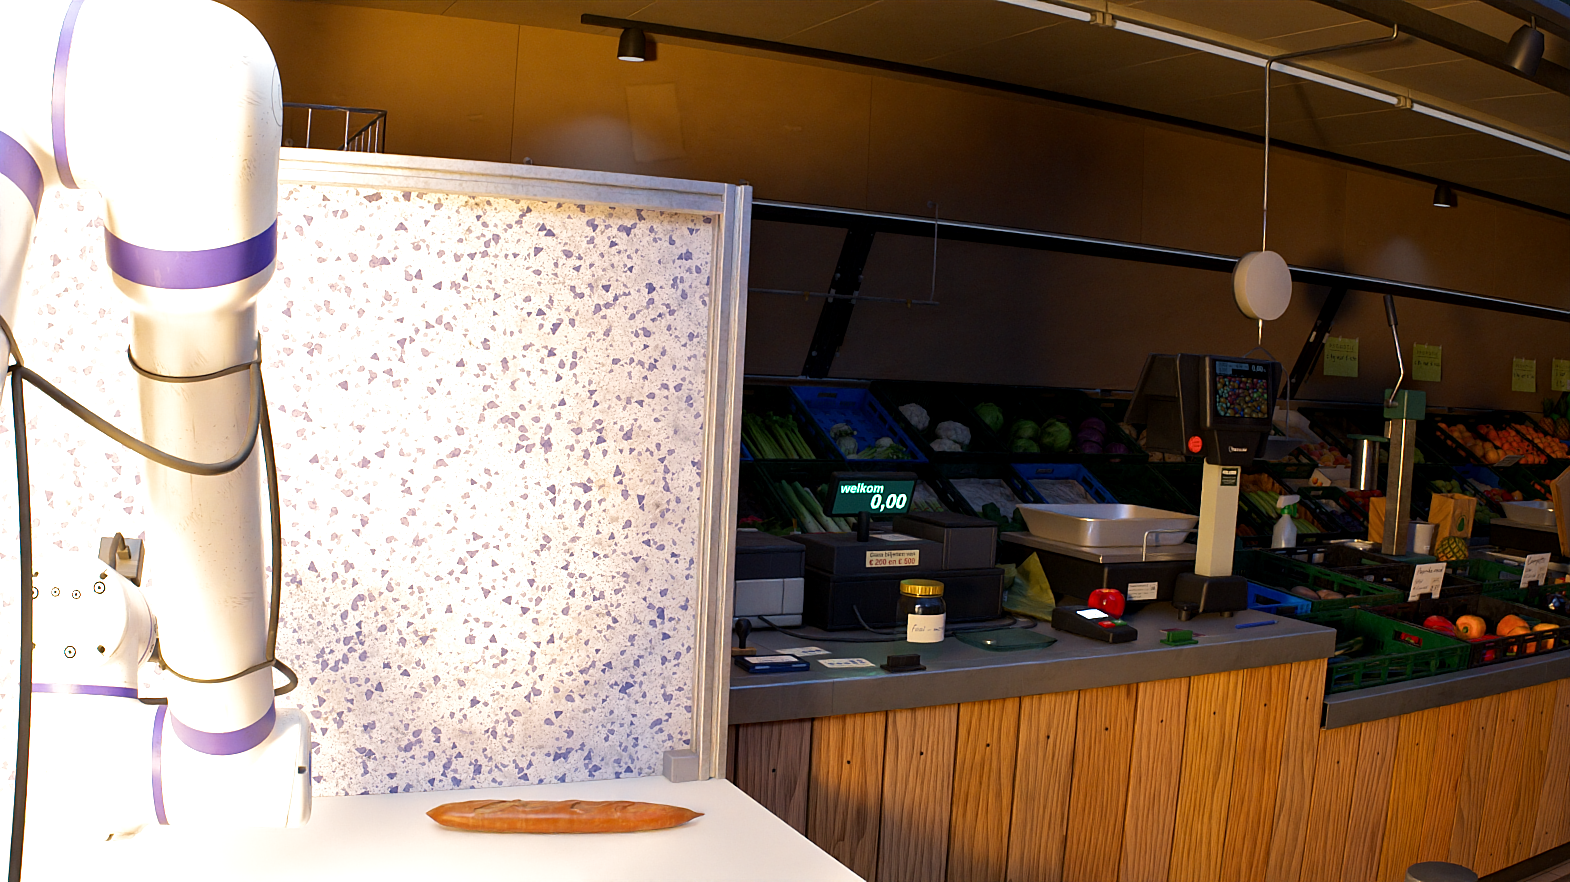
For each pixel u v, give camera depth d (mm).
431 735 1707
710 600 1821
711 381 1825
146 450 700
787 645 2469
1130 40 4609
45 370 1464
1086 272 6221
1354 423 7580
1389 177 7050
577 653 1786
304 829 1524
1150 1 4076
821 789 2242
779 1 4401
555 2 4499
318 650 1635
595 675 1800
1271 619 2906
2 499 1450
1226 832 2718
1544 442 8136
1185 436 2843
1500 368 8123
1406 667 3129
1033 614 2793
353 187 1606
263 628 966
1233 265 6547
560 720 1782
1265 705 2731
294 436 1605
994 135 5846
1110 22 4152
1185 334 6727
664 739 1850
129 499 1520
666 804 1728
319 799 1635
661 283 1799
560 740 1784
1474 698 3097
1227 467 2891
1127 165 6209
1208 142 6444
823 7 4453
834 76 5460
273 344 1585
